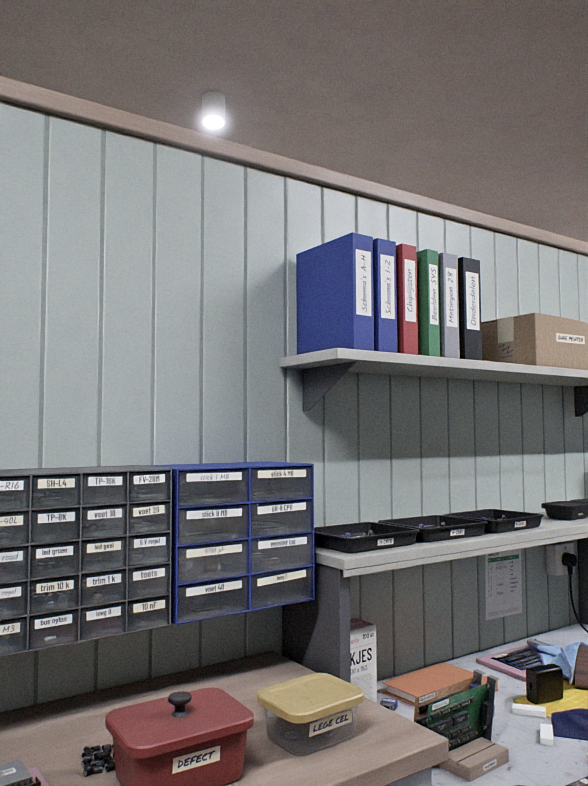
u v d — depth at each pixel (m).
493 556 1.707
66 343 1.116
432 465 1.600
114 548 0.987
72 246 1.130
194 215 1.266
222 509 1.094
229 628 1.261
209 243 1.283
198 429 1.247
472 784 1.027
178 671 1.197
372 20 1.815
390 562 1.219
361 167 2.817
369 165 2.796
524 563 1.780
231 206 1.316
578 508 1.649
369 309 1.253
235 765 0.808
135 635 1.156
